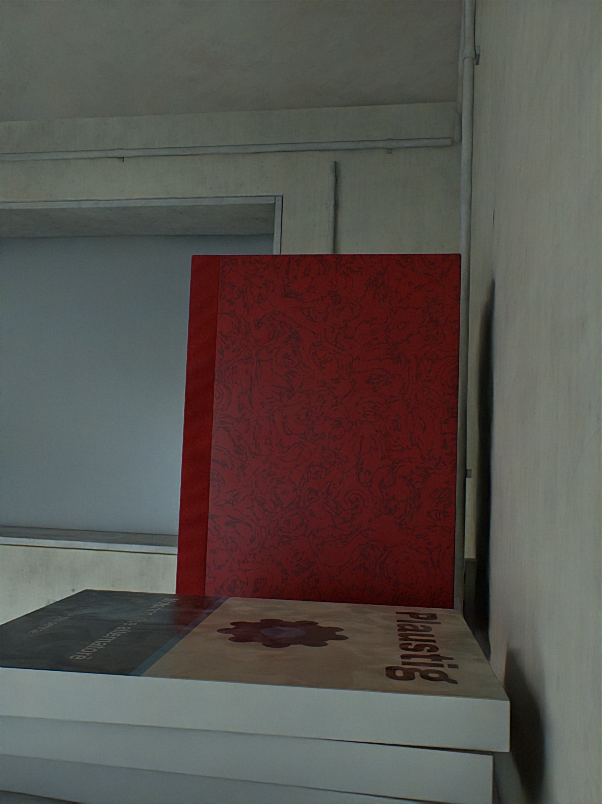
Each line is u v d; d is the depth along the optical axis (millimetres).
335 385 705
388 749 329
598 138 261
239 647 401
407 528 685
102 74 1702
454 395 688
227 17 1466
